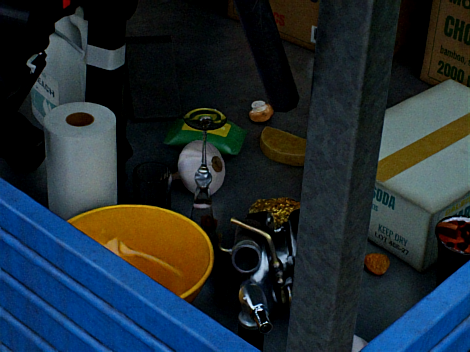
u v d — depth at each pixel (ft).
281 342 5.104
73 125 5.312
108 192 5.485
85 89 6.319
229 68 7.561
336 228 2.881
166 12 8.321
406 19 7.828
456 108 6.394
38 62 4.942
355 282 3.063
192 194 6.149
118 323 3.838
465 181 5.689
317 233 2.942
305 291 3.073
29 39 4.780
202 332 3.588
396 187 5.593
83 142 5.229
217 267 5.575
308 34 7.827
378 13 2.550
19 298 4.376
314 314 3.084
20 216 4.109
